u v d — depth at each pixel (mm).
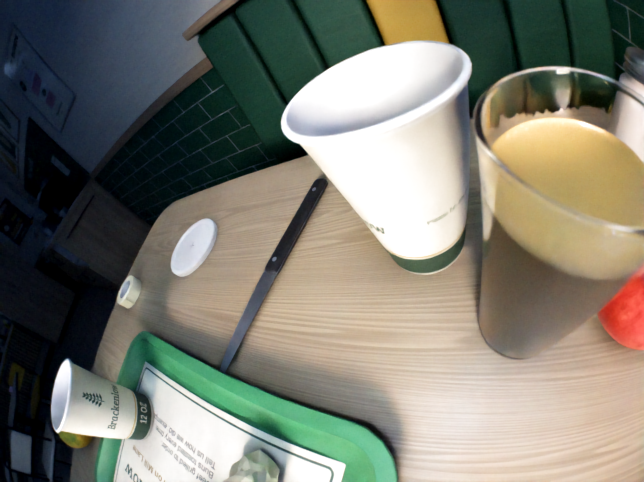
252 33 590
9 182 2139
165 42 709
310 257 245
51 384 2300
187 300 302
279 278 249
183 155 1232
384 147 87
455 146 94
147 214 1895
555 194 51
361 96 147
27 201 2543
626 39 199
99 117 1058
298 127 127
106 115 1044
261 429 168
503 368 122
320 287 221
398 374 153
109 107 996
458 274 170
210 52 654
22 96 882
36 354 2510
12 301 2066
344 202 264
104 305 2329
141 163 1344
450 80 107
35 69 725
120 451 208
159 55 757
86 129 1145
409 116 74
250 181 386
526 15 347
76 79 832
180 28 662
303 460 140
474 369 131
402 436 128
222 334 244
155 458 185
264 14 541
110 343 353
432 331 158
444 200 115
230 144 1120
